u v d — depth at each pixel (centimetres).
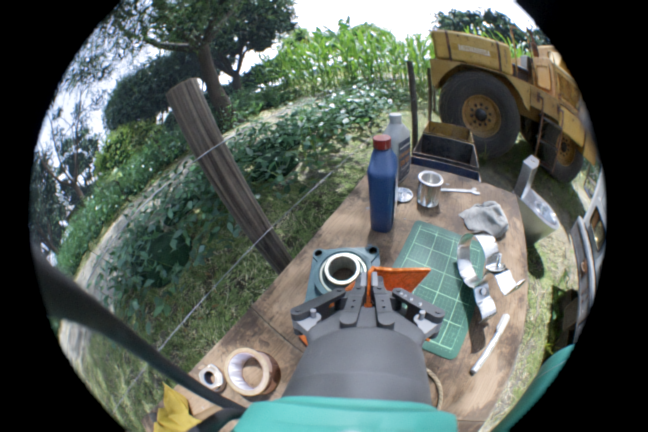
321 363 6.0
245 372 25.8
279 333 32.4
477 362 15.2
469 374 14.8
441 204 46.9
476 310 23.6
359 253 37.7
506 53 56.7
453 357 19.0
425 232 41.5
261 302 38.5
